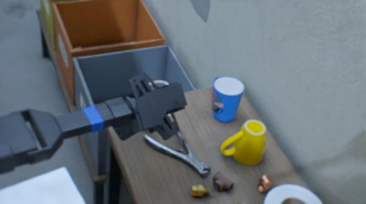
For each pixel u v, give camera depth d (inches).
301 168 56.01
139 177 51.82
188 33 79.25
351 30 44.82
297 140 55.81
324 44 48.64
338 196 50.65
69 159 93.28
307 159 54.63
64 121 34.05
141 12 93.54
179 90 38.17
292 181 54.24
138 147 54.78
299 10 51.42
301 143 55.18
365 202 47.00
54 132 32.84
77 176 90.70
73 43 95.25
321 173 52.68
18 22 121.73
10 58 111.71
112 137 55.43
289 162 56.22
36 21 123.02
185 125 58.23
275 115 59.22
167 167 53.29
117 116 35.16
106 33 96.69
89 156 79.26
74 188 50.57
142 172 52.34
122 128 39.52
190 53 79.87
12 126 32.50
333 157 50.33
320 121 51.31
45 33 100.72
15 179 88.40
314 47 50.16
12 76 107.55
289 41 54.00
